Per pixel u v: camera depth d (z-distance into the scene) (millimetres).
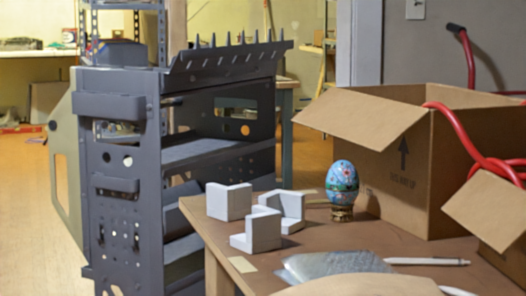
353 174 1371
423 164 1271
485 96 1444
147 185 2375
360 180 1472
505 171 1162
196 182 3083
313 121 1460
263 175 2937
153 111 2320
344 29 2752
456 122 1202
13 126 7641
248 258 1200
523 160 1186
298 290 991
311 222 1390
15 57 7514
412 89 1611
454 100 1534
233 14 8772
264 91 2879
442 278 1111
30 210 4763
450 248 1243
